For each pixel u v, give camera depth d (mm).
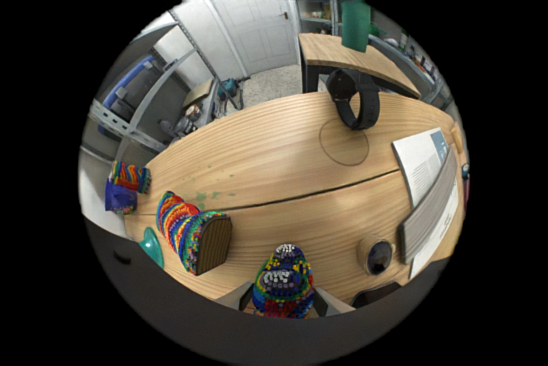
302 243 99
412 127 94
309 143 123
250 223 114
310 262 92
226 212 122
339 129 120
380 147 104
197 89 719
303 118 132
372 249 65
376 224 86
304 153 121
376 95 63
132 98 149
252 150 134
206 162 145
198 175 143
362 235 87
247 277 98
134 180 130
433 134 68
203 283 102
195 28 430
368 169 102
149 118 434
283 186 117
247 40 965
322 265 89
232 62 1263
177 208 94
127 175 113
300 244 99
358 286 69
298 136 127
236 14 449
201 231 73
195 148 158
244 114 153
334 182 107
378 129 109
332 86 98
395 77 121
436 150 63
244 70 1460
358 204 97
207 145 153
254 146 135
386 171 96
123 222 207
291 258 75
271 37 967
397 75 121
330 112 127
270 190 118
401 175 89
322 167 114
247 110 154
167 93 555
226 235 102
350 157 110
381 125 109
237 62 1287
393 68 130
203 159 148
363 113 76
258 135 138
